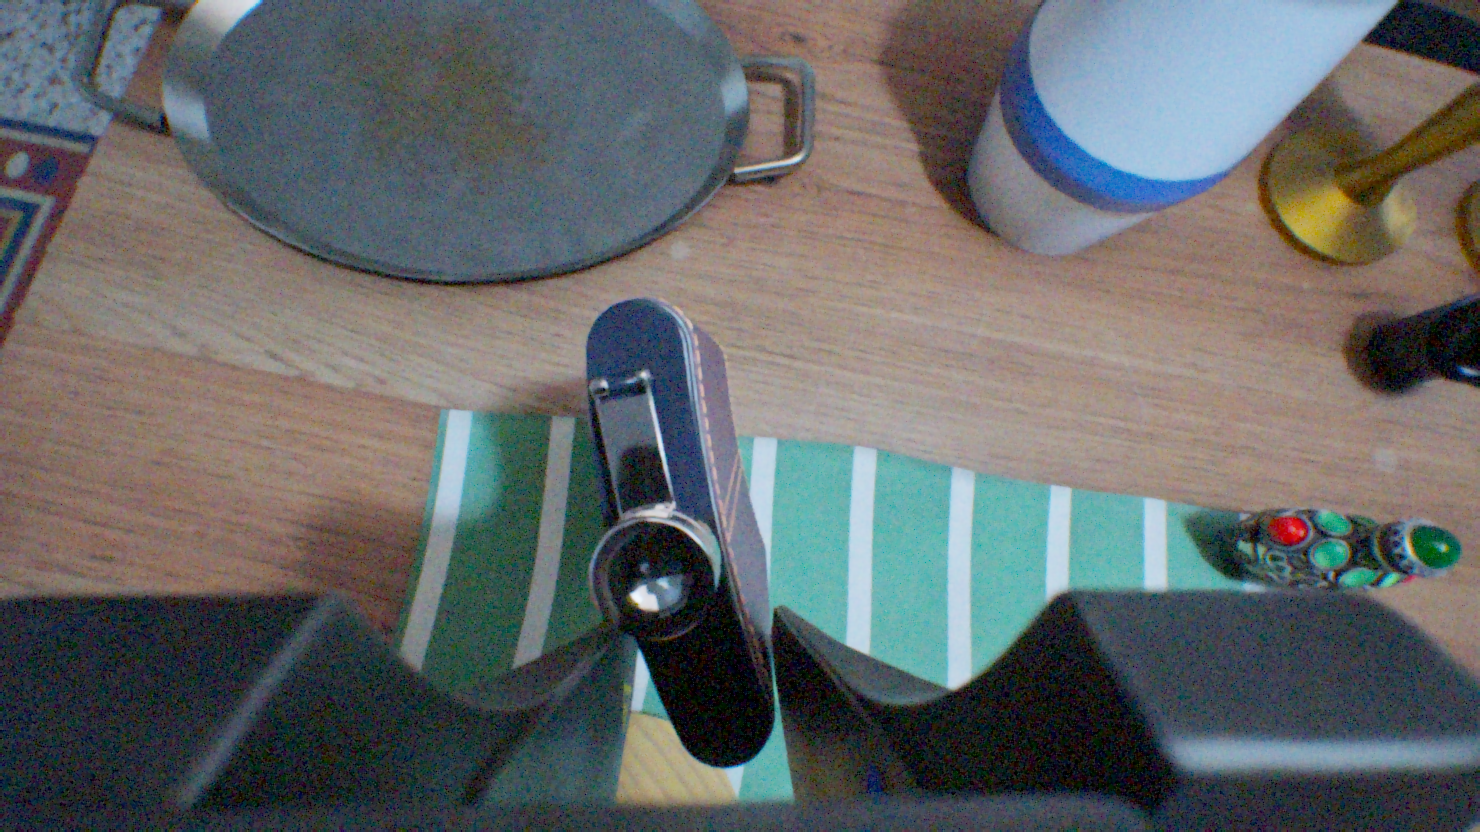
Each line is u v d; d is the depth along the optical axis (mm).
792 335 320
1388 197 344
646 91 339
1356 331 344
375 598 280
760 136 343
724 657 121
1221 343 337
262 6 332
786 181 338
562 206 321
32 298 296
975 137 353
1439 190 367
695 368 118
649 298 117
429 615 277
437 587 279
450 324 308
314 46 330
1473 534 324
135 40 1161
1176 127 237
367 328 305
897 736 62
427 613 277
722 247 327
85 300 298
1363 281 351
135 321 297
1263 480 322
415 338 306
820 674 92
